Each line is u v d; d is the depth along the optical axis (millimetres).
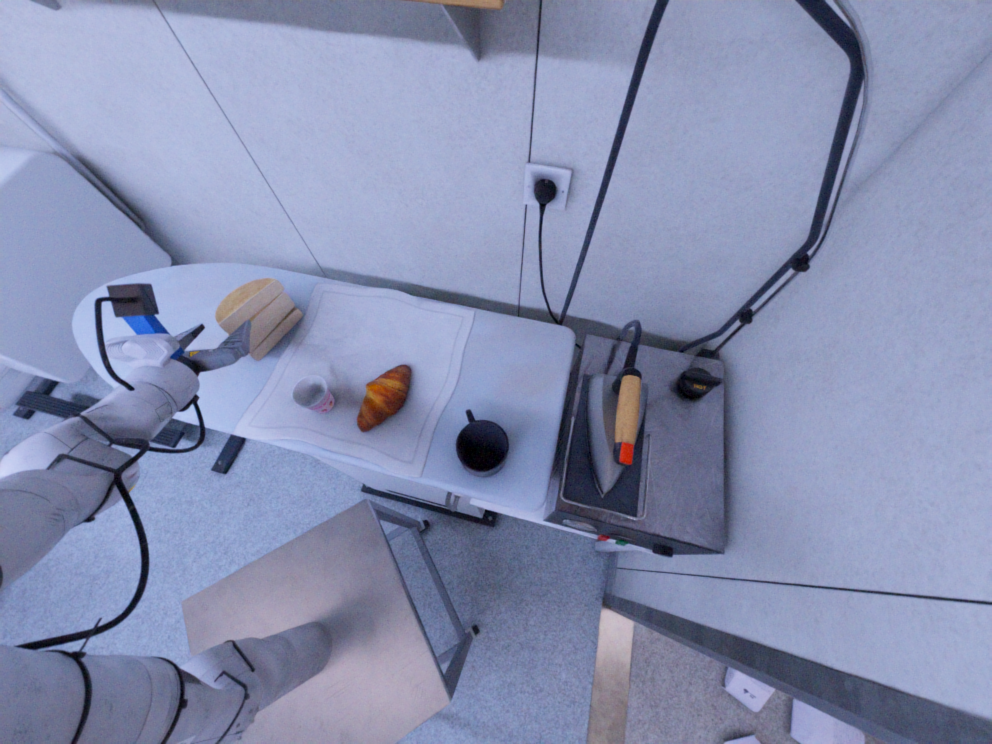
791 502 564
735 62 478
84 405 1592
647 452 720
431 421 741
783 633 525
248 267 920
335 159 763
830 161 450
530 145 643
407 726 693
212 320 856
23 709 224
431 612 1378
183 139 818
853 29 350
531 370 785
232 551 1479
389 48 562
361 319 848
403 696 712
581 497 681
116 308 500
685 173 615
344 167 775
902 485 408
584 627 1349
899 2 403
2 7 659
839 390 521
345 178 800
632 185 655
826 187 474
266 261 1167
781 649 522
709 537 655
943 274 415
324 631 744
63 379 984
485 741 1223
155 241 1228
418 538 1298
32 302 894
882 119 492
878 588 409
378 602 778
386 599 780
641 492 689
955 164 430
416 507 1534
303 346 821
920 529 381
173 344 513
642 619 1000
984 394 352
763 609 573
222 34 605
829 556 479
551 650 1322
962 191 415
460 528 1497
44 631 1379
